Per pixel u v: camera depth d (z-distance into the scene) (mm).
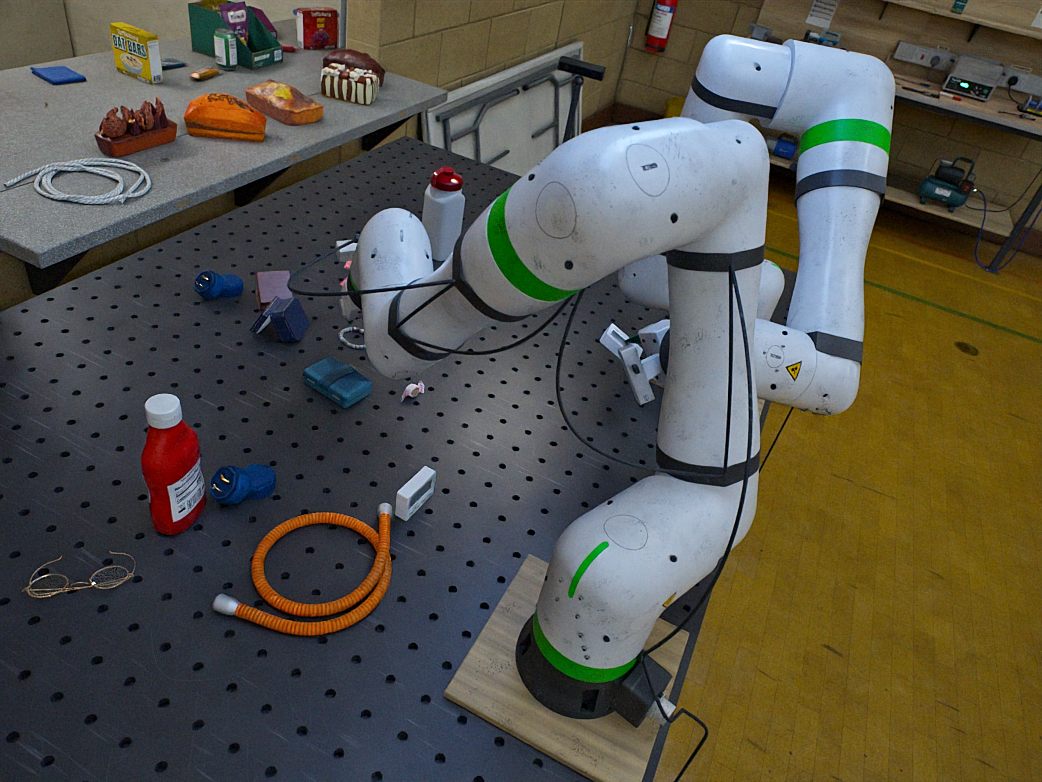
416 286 767
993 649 2198
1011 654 2194
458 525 1098
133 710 805
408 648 930
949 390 3348
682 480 862
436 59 2971
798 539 2425
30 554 933
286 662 878
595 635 785
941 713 1992
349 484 1118
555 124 4194
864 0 4609
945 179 4511
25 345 1242
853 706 1962
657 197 617
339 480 1121
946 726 1962
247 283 1503
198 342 1326
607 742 854
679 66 5281
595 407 1373
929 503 2687
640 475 1246
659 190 618
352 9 2557
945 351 3640
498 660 914
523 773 822
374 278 977
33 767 745
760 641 2077
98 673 830
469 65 3250
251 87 2157
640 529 784
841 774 1806
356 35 2601
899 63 4698
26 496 1002
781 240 4401
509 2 3368
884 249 4563
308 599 950
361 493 1108
